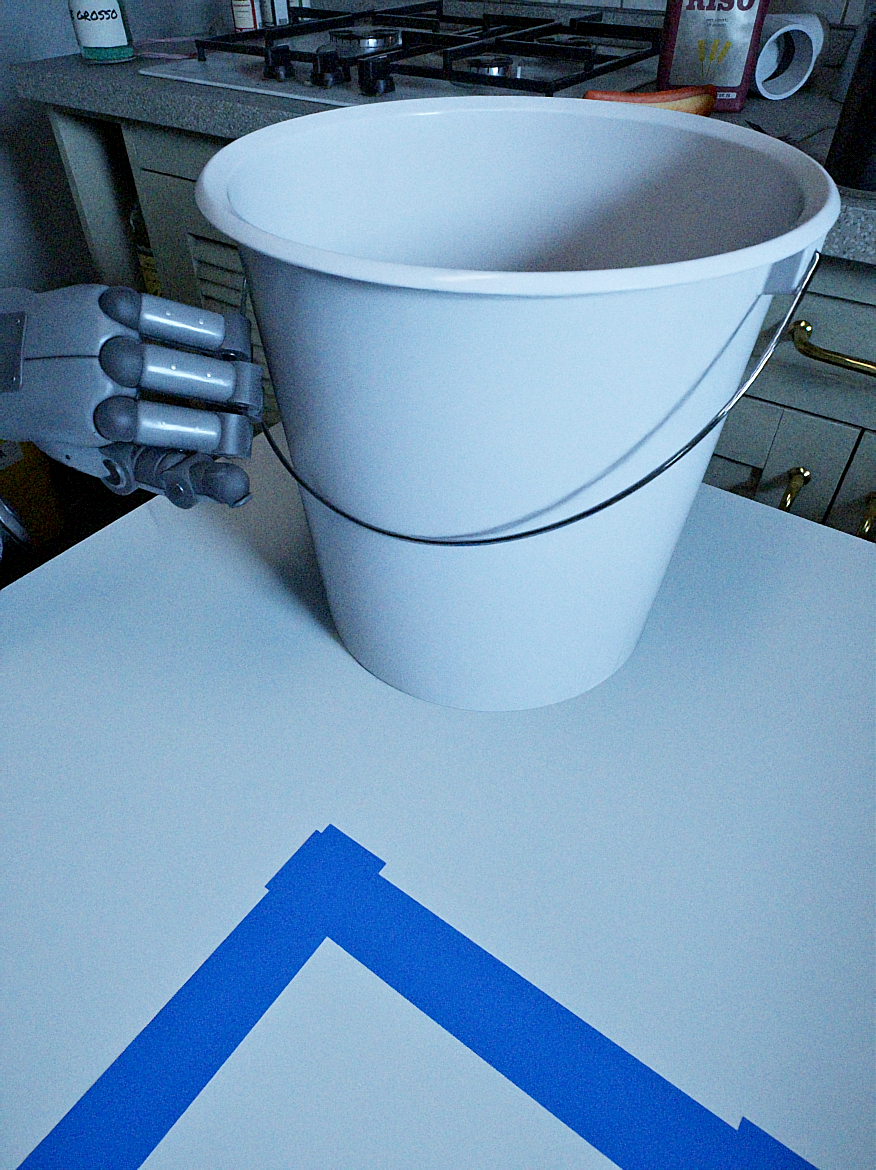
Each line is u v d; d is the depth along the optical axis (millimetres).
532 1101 304
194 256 1099
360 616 428
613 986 336
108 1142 295
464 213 474
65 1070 313
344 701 452
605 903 363
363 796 406
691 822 394
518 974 339
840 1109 302
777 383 726
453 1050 318
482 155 455
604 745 429
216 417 330
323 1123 299
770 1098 305
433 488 327
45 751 427
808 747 428
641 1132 297
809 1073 311
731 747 428
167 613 507
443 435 305
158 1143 295
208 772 417
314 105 854
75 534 1726
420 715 445
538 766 419
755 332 326
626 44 1132
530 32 946
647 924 356
